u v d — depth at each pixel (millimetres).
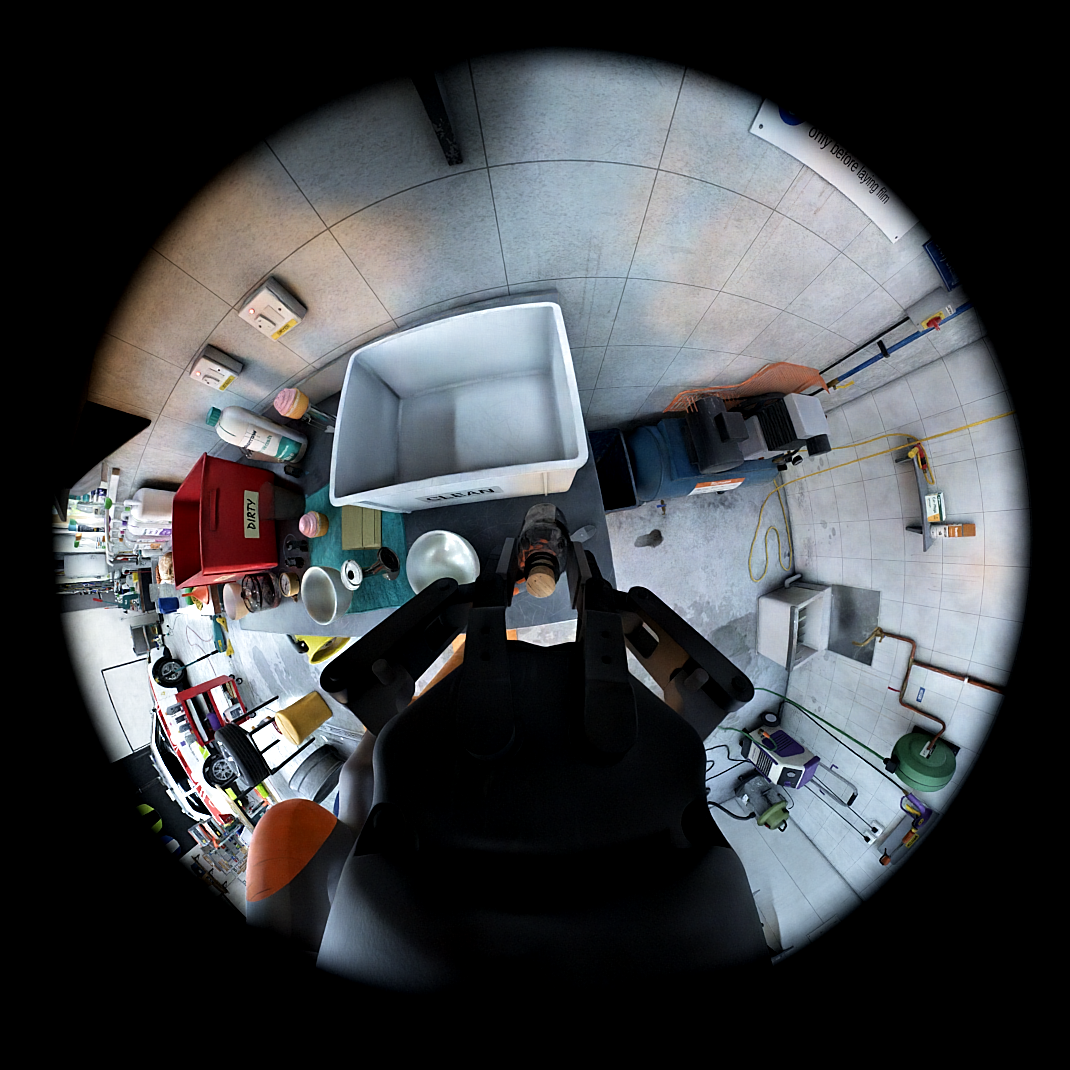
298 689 1305
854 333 230
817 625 913
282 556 394
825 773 561
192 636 1419
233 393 237
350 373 242
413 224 143
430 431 381
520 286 297
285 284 132
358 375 259
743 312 318
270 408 331
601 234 200
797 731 951
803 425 428
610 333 440
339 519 389
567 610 371
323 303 200
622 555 1259
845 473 731
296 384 324
